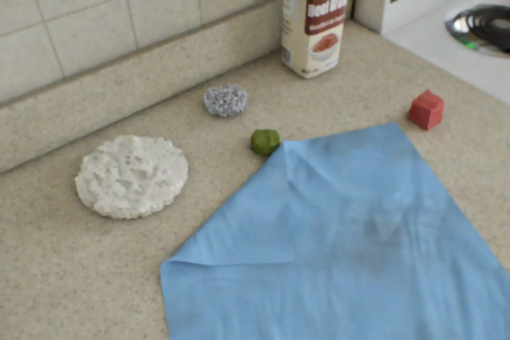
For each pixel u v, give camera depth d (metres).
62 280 0.507
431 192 0.589
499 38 0.826
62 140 0.643
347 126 0.677
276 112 0.699
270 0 0.751
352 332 0.464
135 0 0.607
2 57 0.543
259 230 0.548
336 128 0.674
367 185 0.597
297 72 0.760
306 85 0.745
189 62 0.705
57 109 0.610
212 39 0.707
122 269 0.516
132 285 0.502
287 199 0.580
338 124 0.680
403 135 0.662
